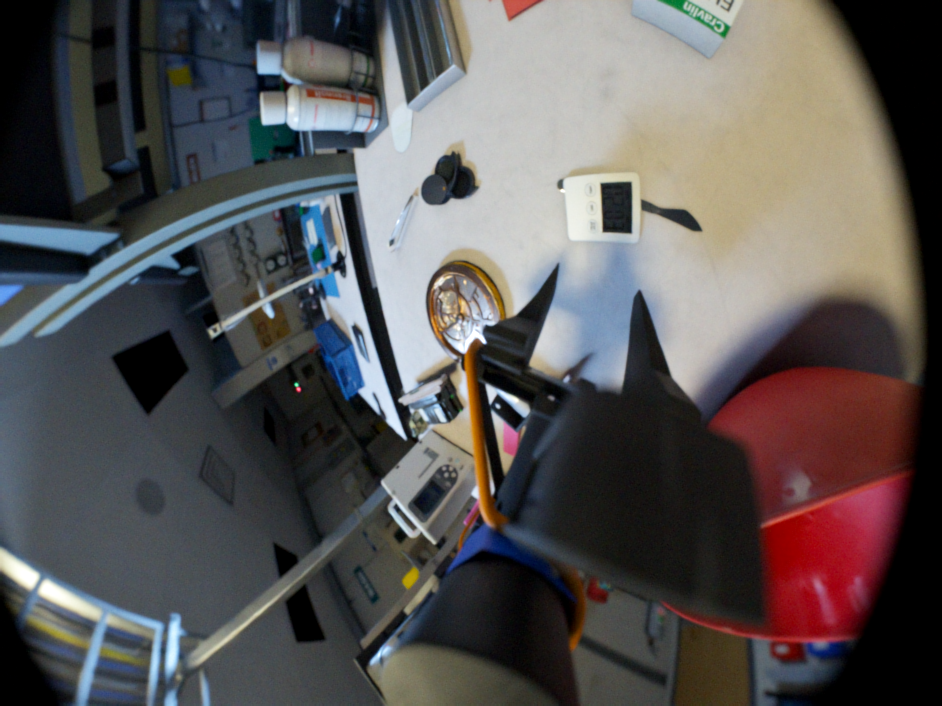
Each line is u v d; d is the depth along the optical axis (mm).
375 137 259
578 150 111
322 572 1713
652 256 101
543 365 238
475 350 123
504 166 167
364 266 618
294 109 135
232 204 181
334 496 2925
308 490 2981
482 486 81
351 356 849
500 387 120
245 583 581
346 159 315
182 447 683
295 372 4121
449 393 403
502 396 258
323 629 875
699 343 82
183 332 1146
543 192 154
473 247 244
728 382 60
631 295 129
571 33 53
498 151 162
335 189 386
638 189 85
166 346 793
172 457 535
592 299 162
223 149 1004
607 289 146
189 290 1426
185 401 918
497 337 103
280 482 2409
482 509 76
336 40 145
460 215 235
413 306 391
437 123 186
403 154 245
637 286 121
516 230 194
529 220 178
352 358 862
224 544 638
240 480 1353
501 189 183
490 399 341
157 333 681
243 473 1488
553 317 204
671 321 102
